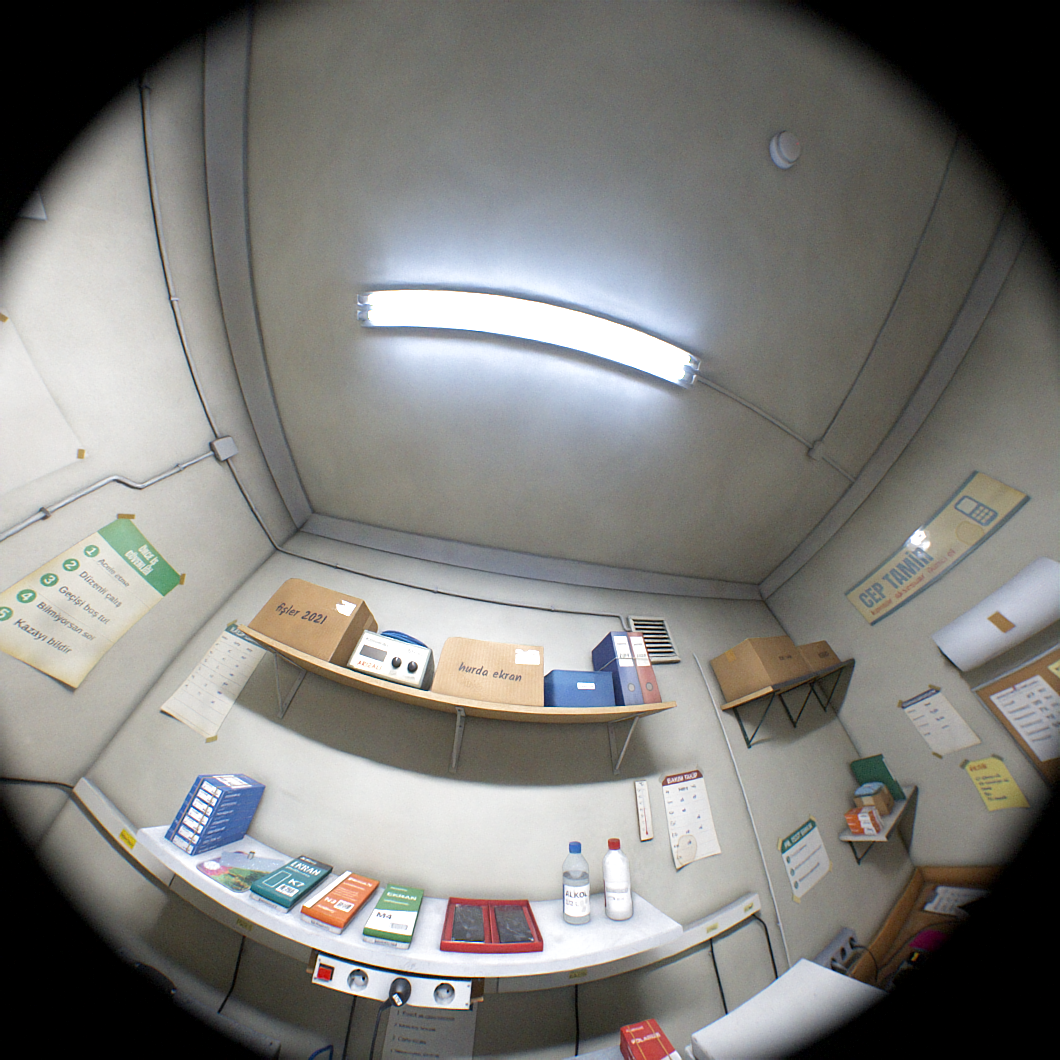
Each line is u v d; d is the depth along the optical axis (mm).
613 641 750
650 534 1131
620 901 194
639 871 295
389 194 324
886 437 568
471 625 944
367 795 383
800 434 700
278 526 954
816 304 380
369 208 342
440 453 910
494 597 1088
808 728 594
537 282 524
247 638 584
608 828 404
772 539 1111
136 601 278
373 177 280
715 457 838
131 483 258
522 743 608
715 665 870
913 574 442
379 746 502
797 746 537
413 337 628
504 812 430
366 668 514
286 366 637
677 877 265
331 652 508
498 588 1137
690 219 340
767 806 378
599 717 582
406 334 620
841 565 850
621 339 586
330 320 557
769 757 528
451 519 1129
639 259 449
